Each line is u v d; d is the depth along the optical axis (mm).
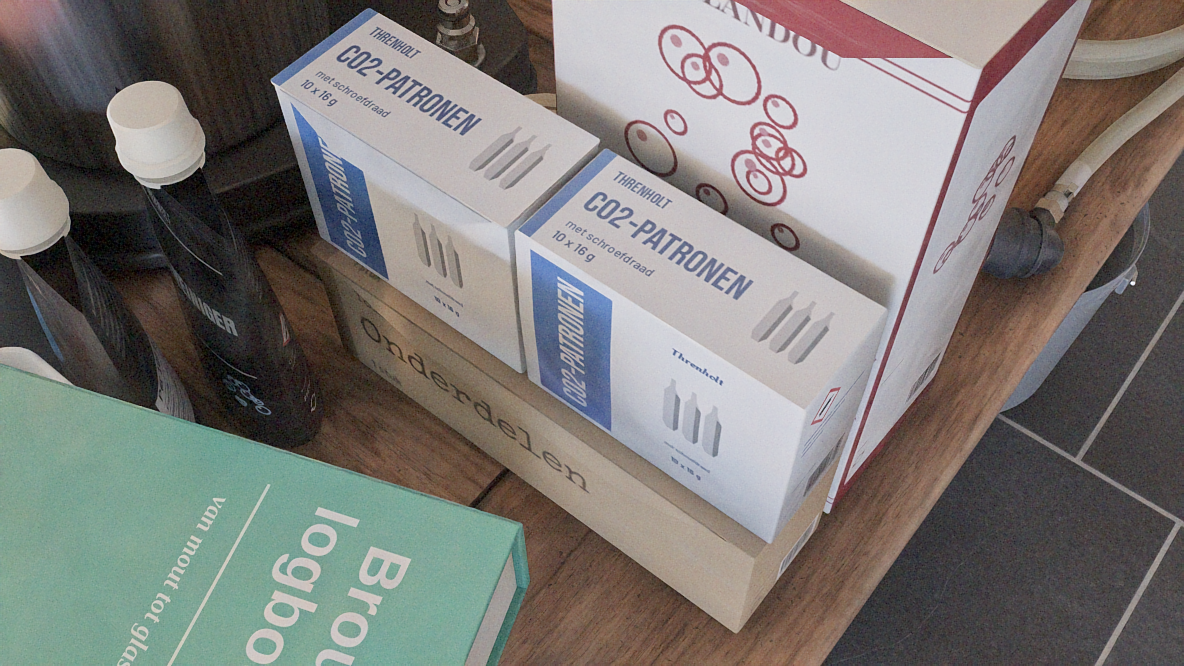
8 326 534
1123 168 664
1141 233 1292
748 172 419
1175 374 1500
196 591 335
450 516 347
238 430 570
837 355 380
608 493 496
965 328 601
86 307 423
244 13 553
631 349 412
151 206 483
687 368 396
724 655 504
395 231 476
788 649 506
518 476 555
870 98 356
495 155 432
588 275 400
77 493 353
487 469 557
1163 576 1343
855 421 476
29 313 540
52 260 429
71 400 372
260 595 334
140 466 358
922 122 348
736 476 424
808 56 362
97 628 329
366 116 444
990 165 400
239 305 470
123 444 362
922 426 568
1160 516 1386
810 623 512
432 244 461
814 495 480
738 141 411
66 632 328
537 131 439
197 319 510
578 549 533
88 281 440
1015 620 1315
